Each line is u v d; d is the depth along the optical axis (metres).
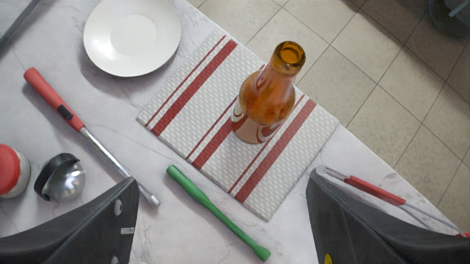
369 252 0.089
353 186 0.502
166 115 0.513
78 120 0.488
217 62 0.536
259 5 1.543
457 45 1.602
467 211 1.412
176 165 0.500
